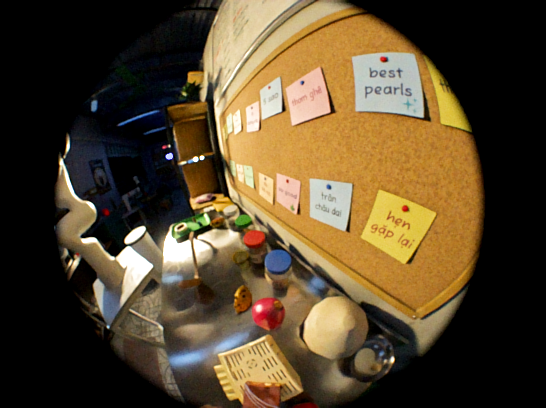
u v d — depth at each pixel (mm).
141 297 647
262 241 329
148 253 871
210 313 217
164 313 182
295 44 85
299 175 212
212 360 108
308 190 206
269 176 300
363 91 71
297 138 183
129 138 1946
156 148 3726
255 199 433
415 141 52
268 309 184
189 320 187
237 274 334
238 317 215
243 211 626
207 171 972
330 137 135
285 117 183
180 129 697
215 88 435
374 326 117
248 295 256
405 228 82
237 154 441
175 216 2299
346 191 143
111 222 920
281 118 192
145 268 321
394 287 95
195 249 431
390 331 82
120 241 1032
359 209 134
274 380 59
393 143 73
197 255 403
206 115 726
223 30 160
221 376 62
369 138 94
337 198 159
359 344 77
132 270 291
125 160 2586
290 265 261
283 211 300
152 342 163
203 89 739
